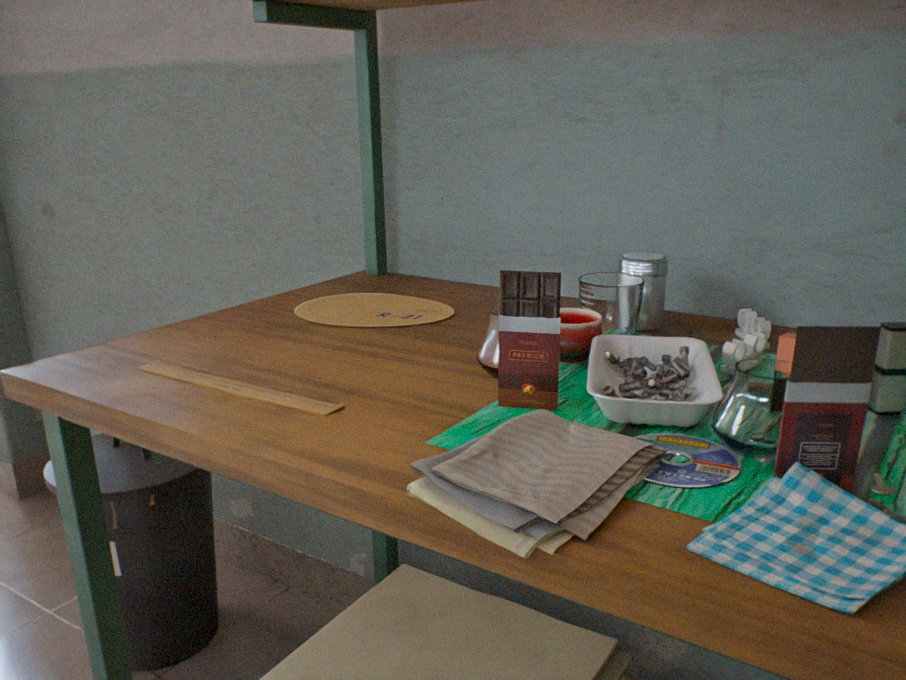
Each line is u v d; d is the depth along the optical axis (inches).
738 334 43.79
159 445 33.67
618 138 48.86
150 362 40.85
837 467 25.96
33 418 98.60
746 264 46.64
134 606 66.26
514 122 52.49
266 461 29.91
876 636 19.68
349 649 52.31
